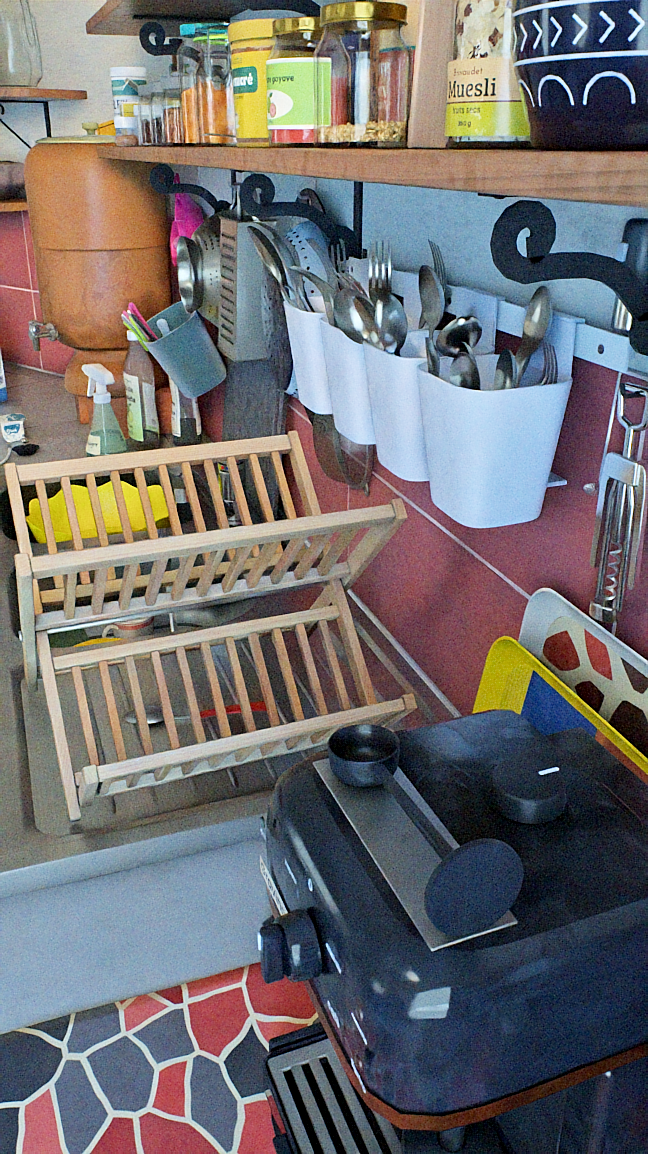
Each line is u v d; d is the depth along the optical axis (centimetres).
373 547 96.0
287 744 94.0
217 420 203.3
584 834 48.4
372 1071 42.8
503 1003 40.7
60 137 190.2
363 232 114.5
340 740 53.6
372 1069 42.7
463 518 75.0
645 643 71.3
